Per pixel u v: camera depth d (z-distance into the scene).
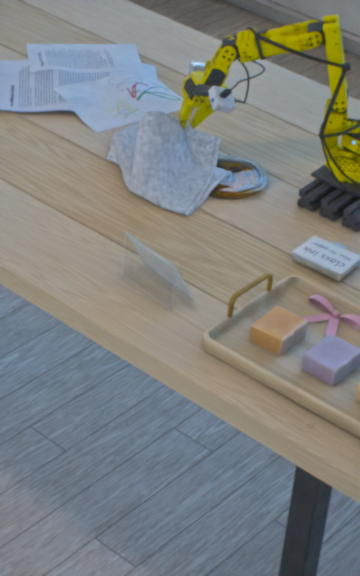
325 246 2.108
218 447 2.859
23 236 2.101
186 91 2.222
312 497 1.851
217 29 4.566
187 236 2.135
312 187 2.226
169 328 1.935
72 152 2.324
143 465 2.797
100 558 2.579
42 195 2.203
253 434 1.804
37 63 2.559
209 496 2.737
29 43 2.658
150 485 2.751
